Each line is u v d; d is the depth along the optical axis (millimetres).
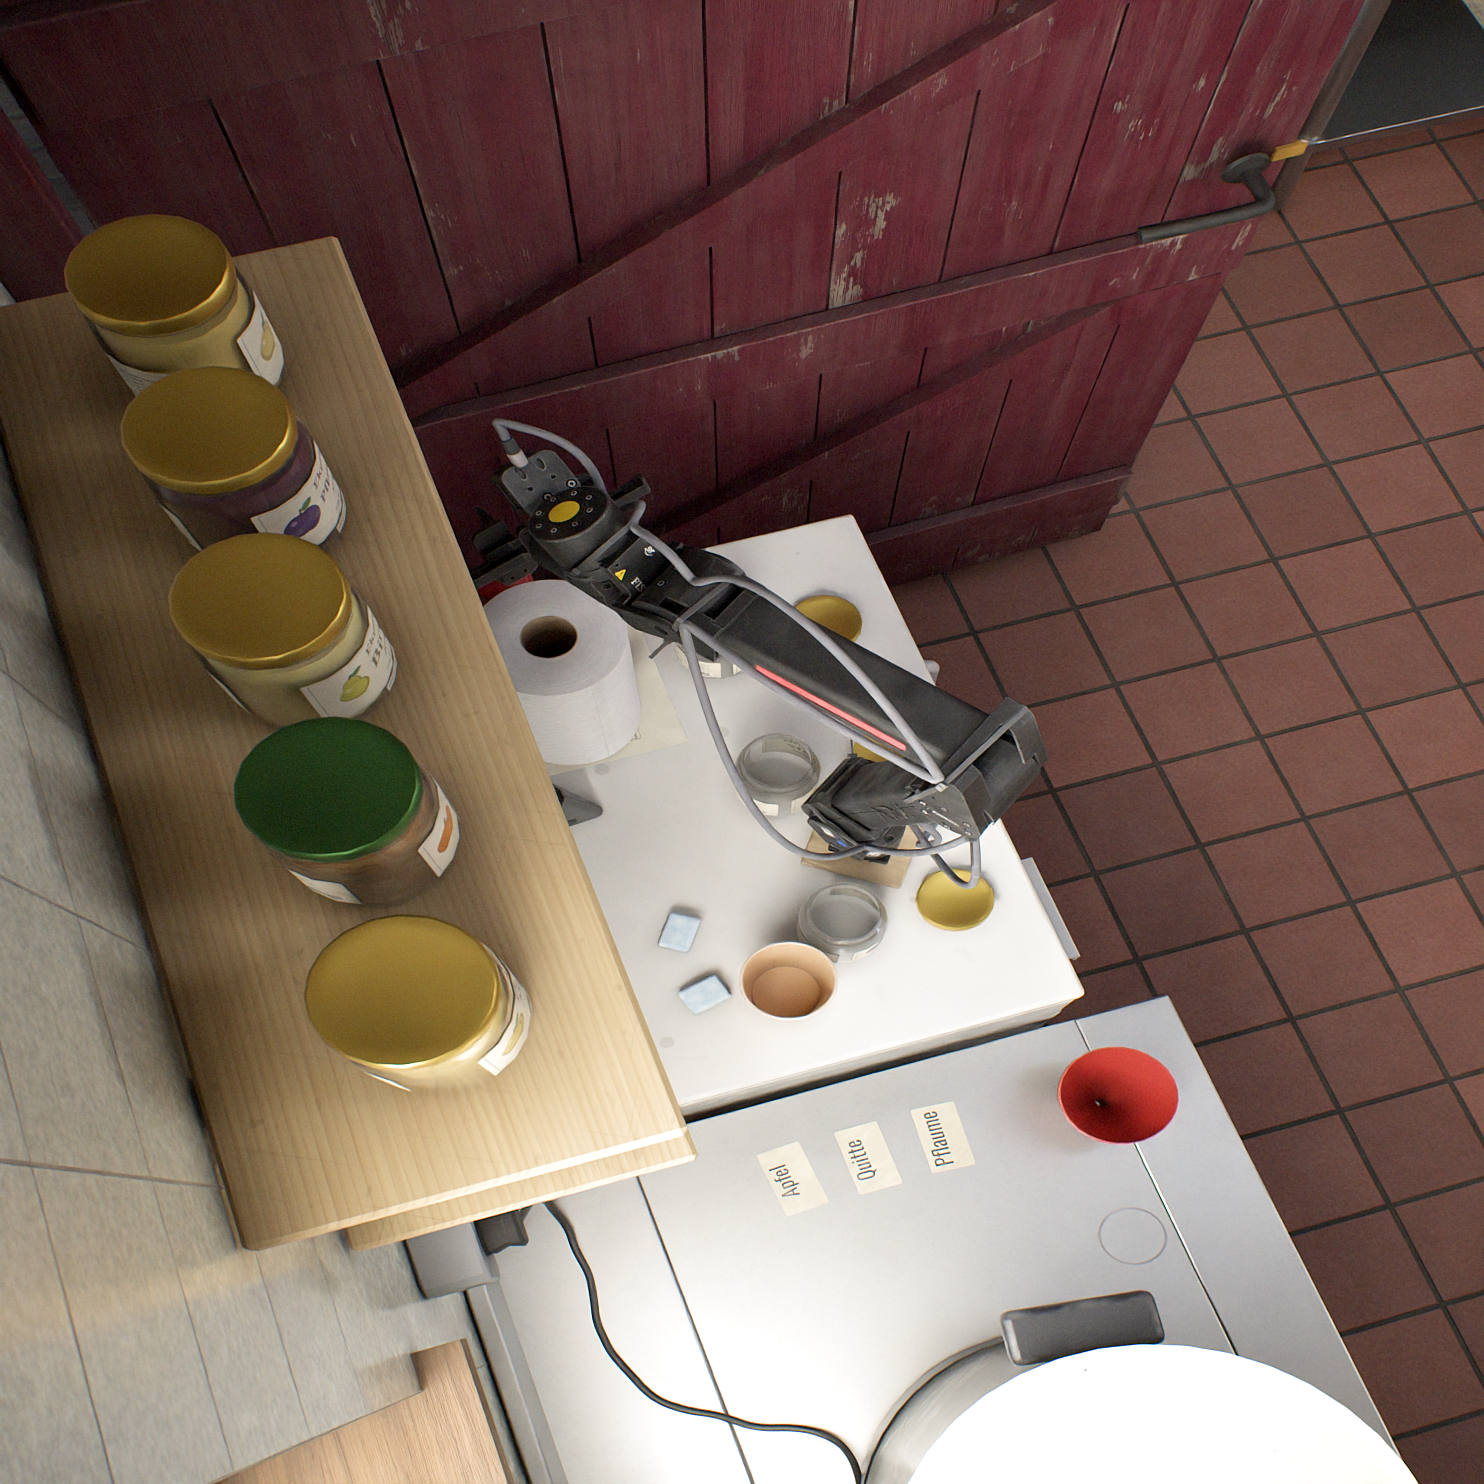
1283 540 2784
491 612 1557
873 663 1303
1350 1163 2431
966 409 2190
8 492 1078
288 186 1401
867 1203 1719
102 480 1092
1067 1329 1357
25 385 1116
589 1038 968
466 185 1467
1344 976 2528
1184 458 2837
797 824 1726
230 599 917
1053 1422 1275
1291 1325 1681
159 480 948
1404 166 3054
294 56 1239
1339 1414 1284
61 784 943
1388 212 3018
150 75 1216
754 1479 1627
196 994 974
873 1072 1879
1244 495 2813
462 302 1631
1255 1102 2461
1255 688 2691
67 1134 744
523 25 1278
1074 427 2347
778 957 1632
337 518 1058
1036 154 1682
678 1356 1666
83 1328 679
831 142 1530
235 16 1187
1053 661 2704
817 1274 1694
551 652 1646
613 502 1328
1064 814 2613
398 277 1563
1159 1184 1728
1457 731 2668
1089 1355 1297
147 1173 830
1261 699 2684
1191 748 2654
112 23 1161
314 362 1124
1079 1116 1666
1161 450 2842
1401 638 2724
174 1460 720
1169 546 2779
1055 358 2126
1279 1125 2450
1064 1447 1265
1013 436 2314
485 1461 1236
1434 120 2857
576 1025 970
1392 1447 1643
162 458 948
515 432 1859
